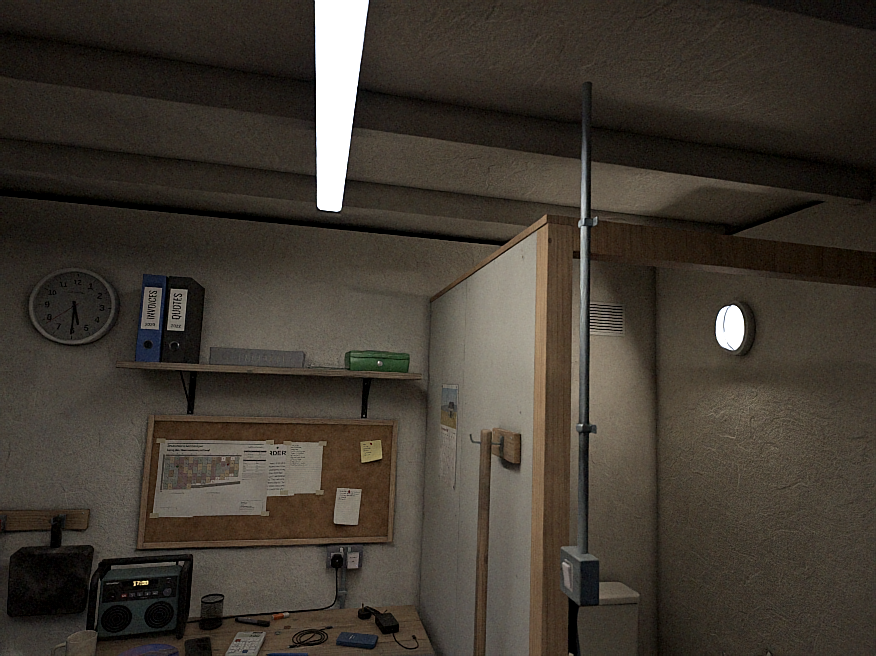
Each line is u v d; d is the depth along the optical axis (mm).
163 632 1884
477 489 1552
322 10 754
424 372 2356
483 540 1269
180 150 1685
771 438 1934
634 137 1458
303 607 2153
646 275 2657
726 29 1031
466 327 1776
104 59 1167
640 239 1218
